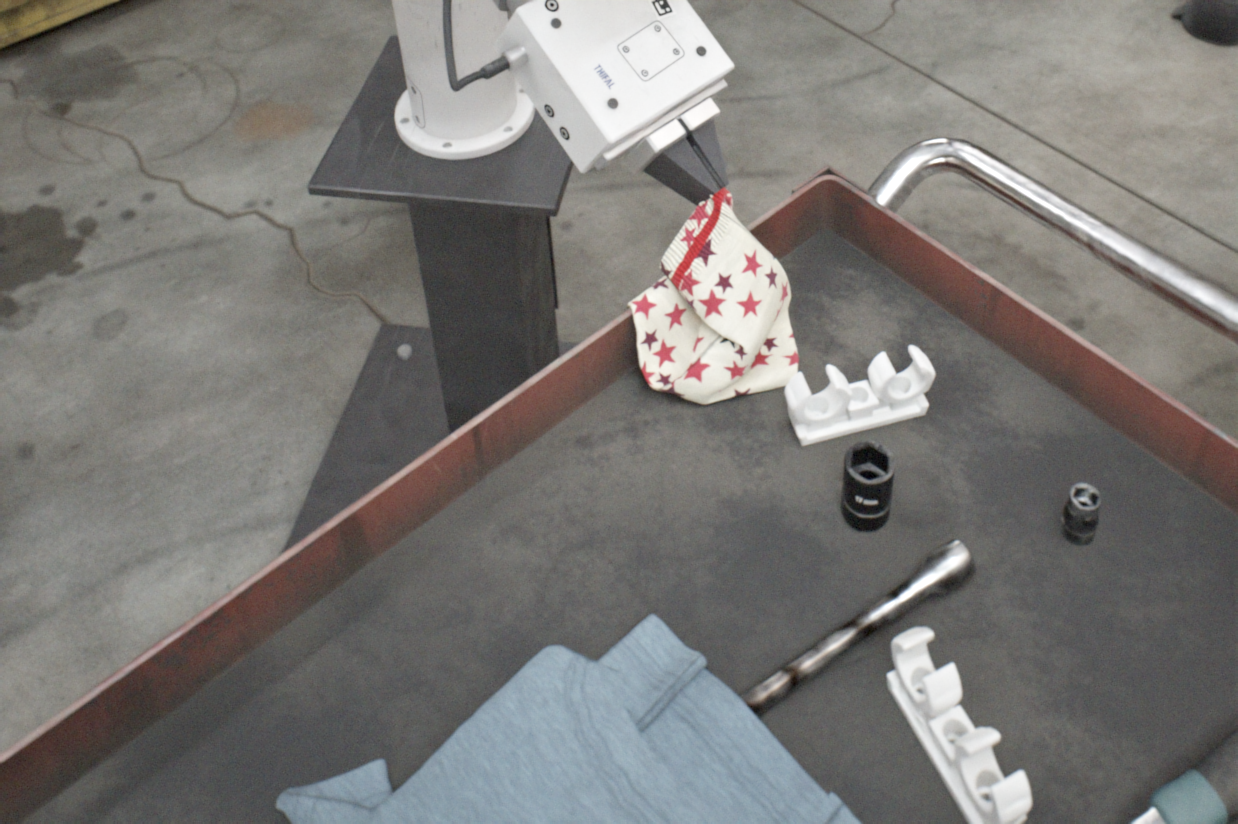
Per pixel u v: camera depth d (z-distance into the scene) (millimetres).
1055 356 717
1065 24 2378
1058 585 633
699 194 719
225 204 2024
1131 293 1858
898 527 658
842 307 773
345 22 2408
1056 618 620
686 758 563
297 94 2239
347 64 2305
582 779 556
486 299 1276
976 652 607
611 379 730
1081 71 2267
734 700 575
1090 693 592
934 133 2139
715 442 699
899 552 647
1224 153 2094
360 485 1606
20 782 546
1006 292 726
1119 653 606
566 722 573
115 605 1503
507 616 623
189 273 1910
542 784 554
